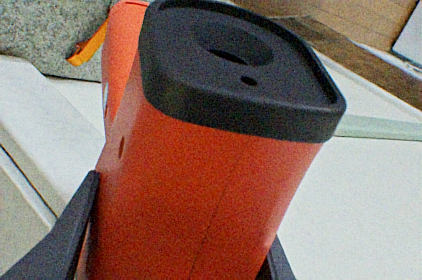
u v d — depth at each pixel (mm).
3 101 372
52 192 308
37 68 484
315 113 101
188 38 115
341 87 1227
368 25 2674
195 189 110
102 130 446
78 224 125
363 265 431
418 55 2839
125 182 112
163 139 102
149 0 526
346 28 2552
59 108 403
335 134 771
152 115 101
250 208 117
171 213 113
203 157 105
